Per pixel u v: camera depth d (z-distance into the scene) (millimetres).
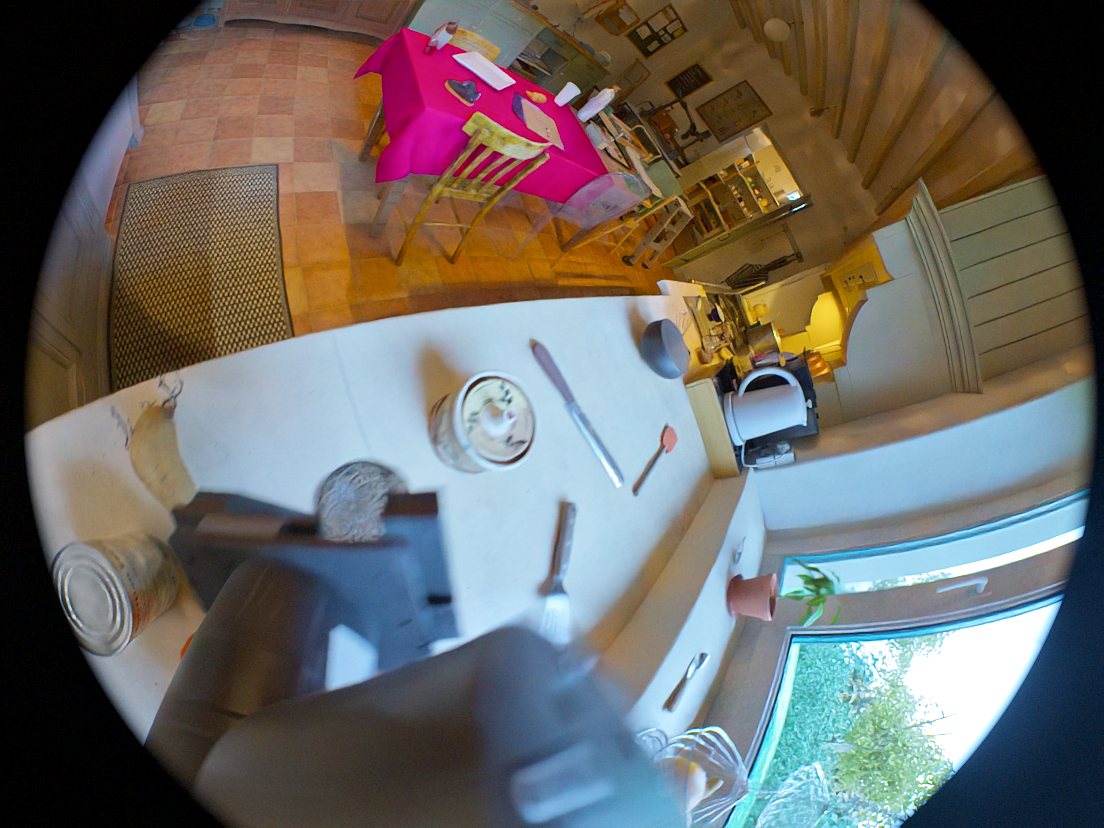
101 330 335
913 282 596
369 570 82
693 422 936
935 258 499
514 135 825
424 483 354
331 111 1102
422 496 118
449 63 795
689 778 215
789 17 1101
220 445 202
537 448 489
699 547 665
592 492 550
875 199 2043
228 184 721
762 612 525
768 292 2721
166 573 116
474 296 1598
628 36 2307
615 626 506
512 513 429
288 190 943
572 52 2169
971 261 421
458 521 371
